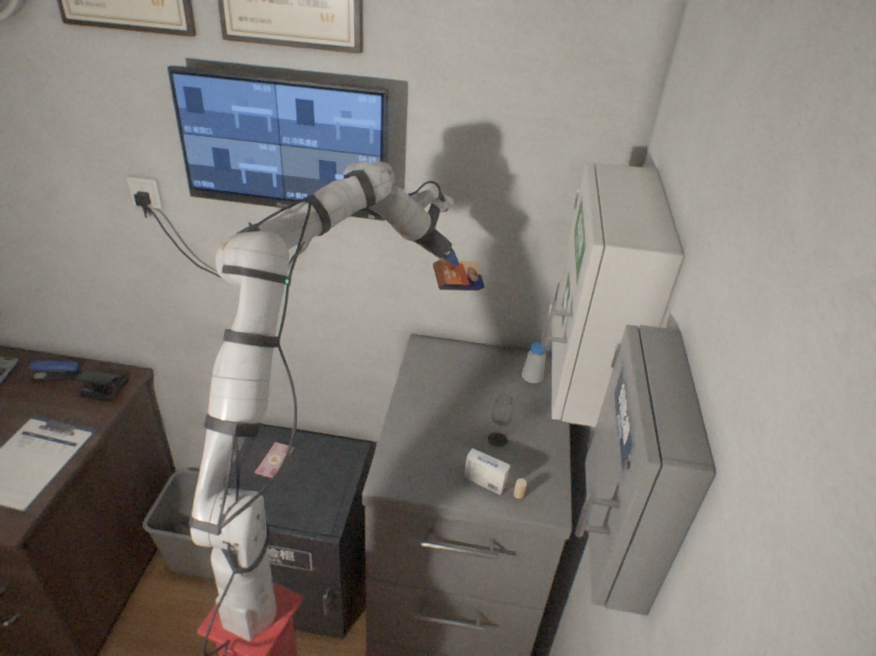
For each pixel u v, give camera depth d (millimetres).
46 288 2082
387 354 2014
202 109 1536
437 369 1817
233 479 2065
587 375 1260
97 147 1748
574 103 1481
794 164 711
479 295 1830
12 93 1695
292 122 1519
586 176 1327
